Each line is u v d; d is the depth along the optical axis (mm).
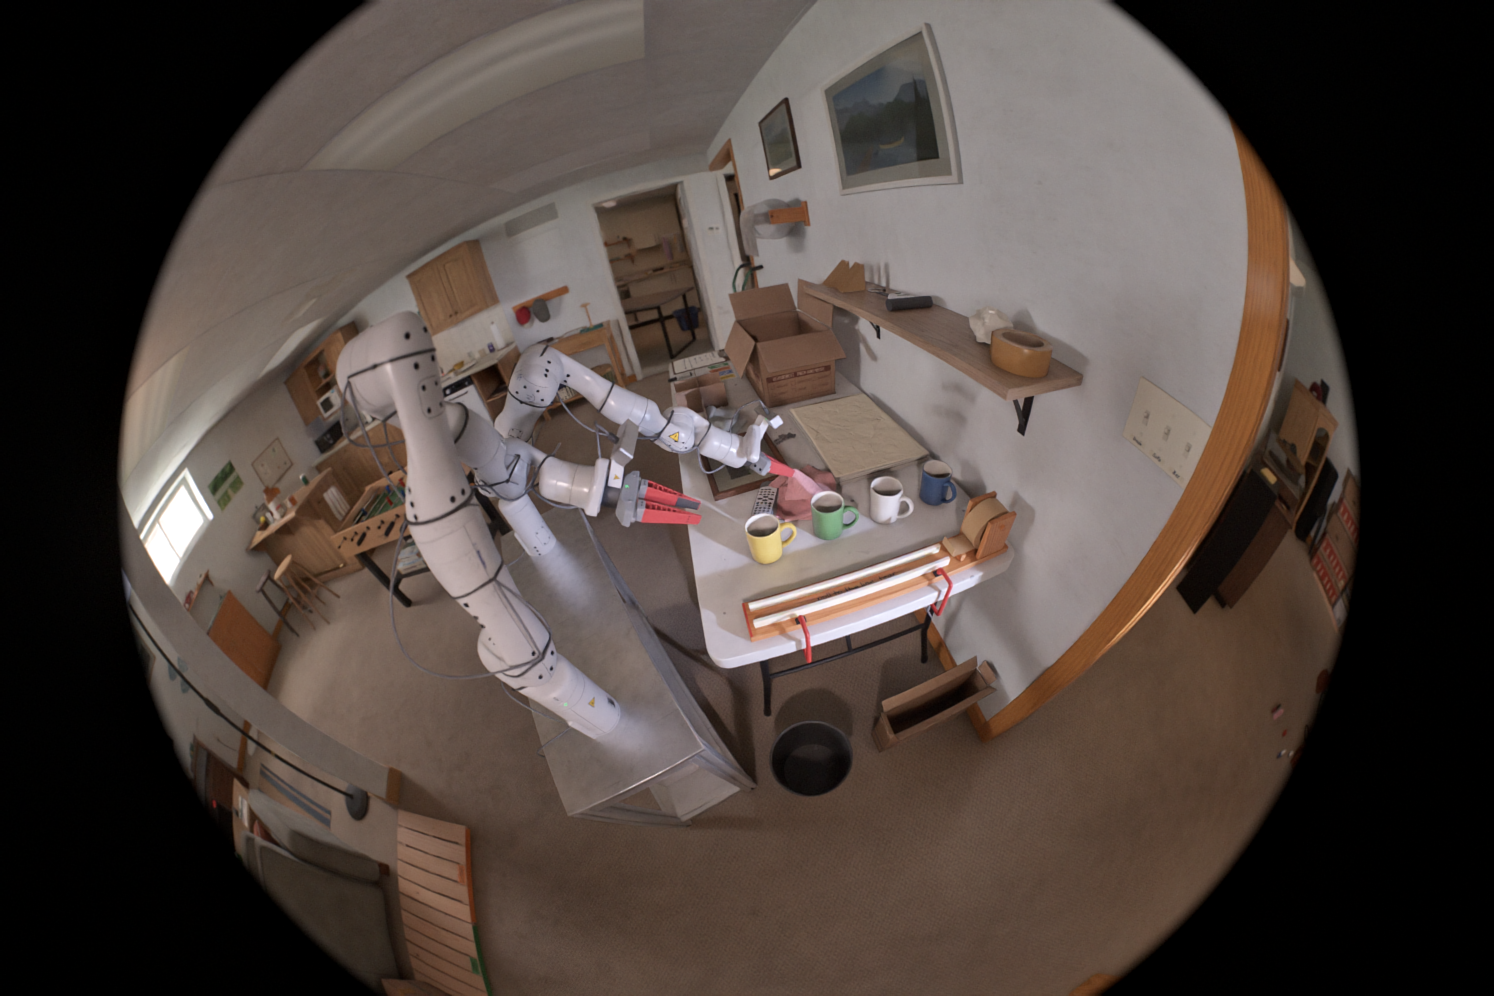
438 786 1012
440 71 318
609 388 685
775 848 859
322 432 3107
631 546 2073
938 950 407
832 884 722
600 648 768
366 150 445
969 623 1048
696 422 823
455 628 1761
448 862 695
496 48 355
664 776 568
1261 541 498
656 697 664
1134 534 410
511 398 597
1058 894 381
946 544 760
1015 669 809
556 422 3677
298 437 2623
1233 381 158
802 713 1235
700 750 572
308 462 2808
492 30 259
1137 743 658
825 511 937
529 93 732
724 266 3499
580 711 538
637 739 598
